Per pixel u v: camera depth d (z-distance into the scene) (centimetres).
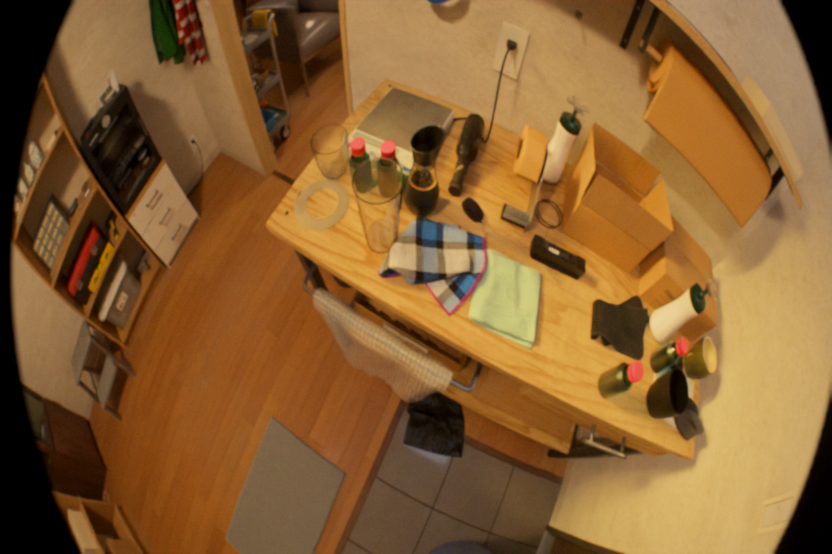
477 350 48.9
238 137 148.9
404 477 109.3
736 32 18.2
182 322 121.9
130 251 114.2
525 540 98.6
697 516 31.9
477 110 75.4
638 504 57.7
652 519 48.2
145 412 94.7
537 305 52.0
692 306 40.1
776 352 23.9
